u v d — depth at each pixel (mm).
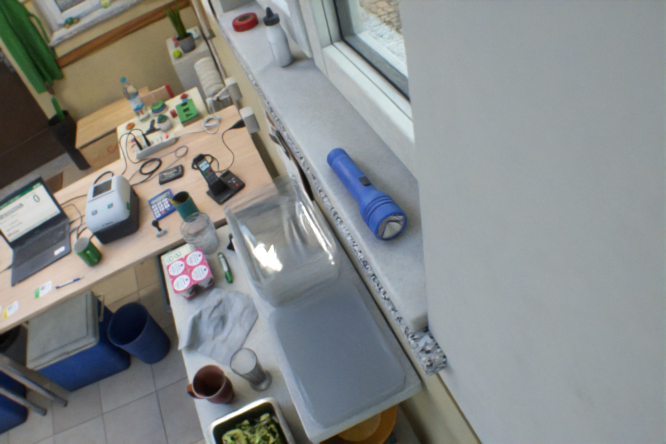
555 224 182
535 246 206
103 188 1688
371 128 693
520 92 165
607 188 141
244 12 1091
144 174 1930
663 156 112
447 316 405
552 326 220
